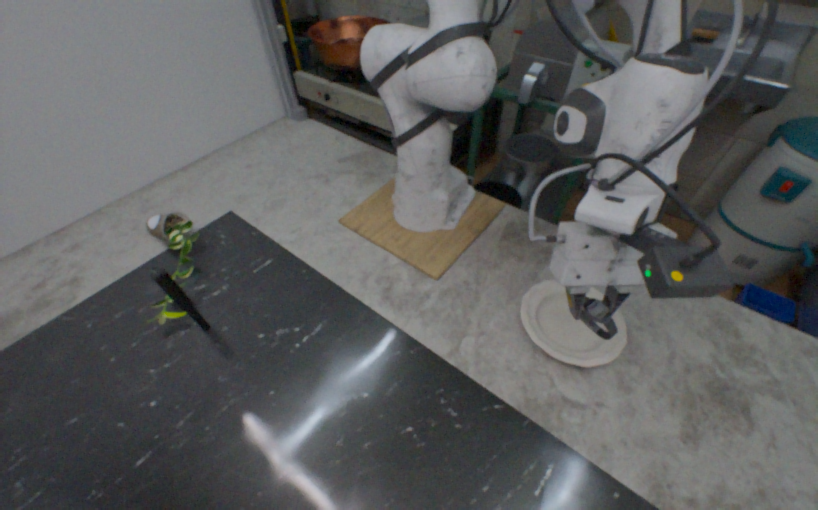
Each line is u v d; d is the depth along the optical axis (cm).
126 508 49.5
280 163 104.0
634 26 49.2
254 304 71.4
